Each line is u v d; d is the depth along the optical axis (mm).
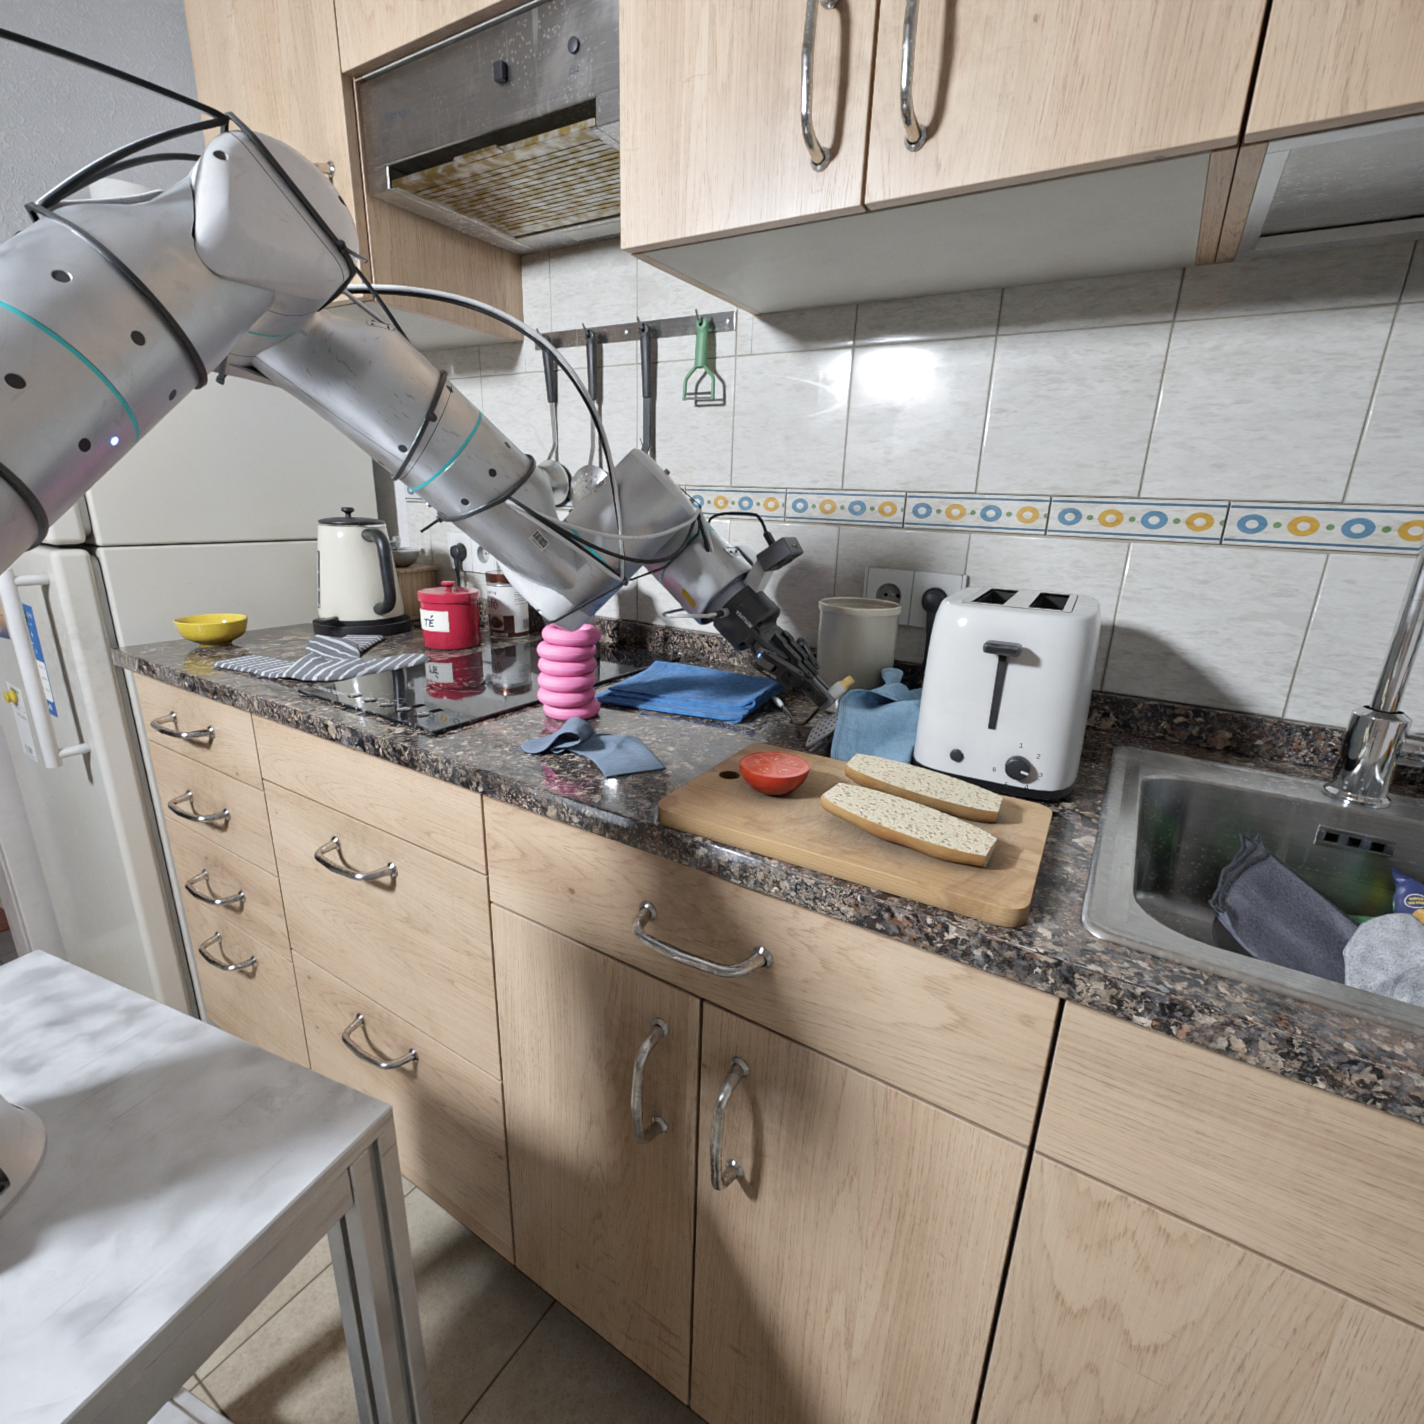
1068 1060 496
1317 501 789
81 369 388
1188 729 895
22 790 1540
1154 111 543
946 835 553
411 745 800
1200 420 827
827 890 546
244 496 1349
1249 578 837
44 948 1681
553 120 866
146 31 1557
